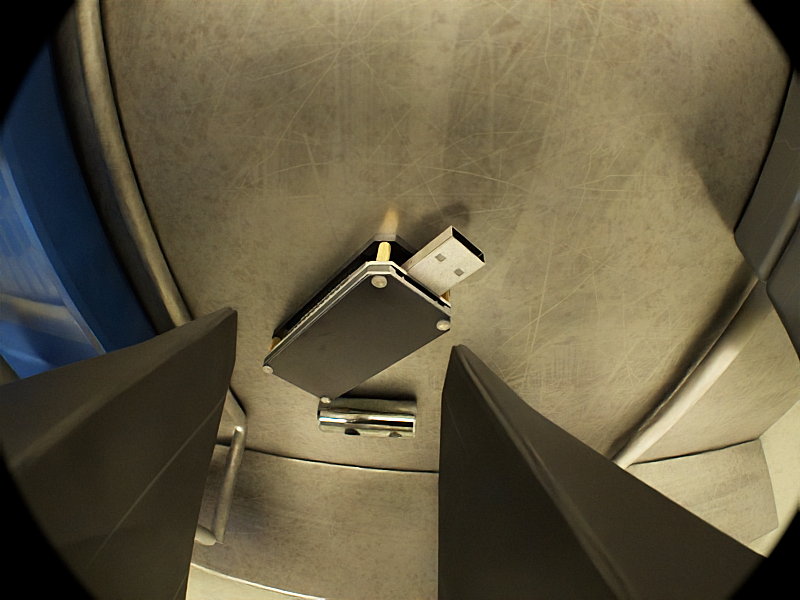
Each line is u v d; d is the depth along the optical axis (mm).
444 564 59
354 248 111
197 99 79
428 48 72
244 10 65
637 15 59
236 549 180
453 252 96
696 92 69
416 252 109
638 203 93
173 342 52
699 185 86
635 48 65
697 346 135
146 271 112
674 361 142
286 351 121
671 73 67
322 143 89
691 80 67
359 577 177
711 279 109
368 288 99
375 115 84
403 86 79
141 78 73
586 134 82
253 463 222
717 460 215
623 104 75
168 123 83
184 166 93
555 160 88
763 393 167
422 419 178
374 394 165
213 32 68
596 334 131
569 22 64
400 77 77
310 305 124
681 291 114
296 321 130
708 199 89
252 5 64
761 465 203
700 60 62
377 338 113
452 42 71
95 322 99
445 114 83
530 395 160
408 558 187
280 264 117
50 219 77
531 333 132
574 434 188
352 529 198
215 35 68
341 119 85
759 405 179
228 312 73
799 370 152
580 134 83
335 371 126
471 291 120
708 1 51
